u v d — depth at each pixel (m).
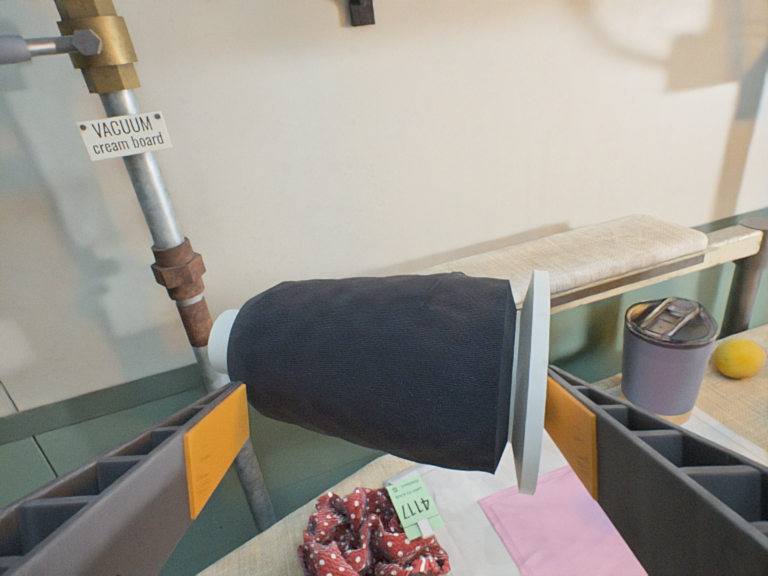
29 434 0.552
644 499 0.087
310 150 0.527
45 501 0.080
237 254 0.547
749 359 0.577
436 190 0.595
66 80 0.436
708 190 0.740
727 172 0.737
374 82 0.520
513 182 0.625
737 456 0.082
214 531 0.698
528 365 0.122
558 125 0.613
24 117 0.437
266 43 0.473
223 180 0.511
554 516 0.464
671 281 0.796
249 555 0.466
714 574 0.068
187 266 0.464
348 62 0.504
